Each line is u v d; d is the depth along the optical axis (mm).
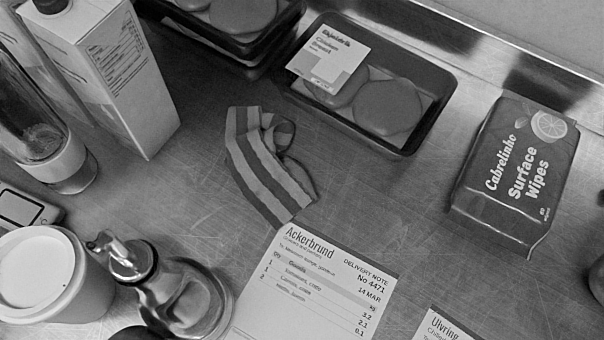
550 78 576
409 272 513
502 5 553
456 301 500
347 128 564
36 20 380
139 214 536
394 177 568
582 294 507
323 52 596
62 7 382
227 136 574
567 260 525
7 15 408
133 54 440
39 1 373
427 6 595
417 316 492
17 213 511
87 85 438
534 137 539
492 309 497
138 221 532
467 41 602
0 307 369
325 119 583
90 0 392
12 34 439
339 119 549
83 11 386
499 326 489
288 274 508
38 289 383
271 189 543
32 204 516
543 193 506
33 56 462
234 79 630
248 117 597
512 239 509
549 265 522
